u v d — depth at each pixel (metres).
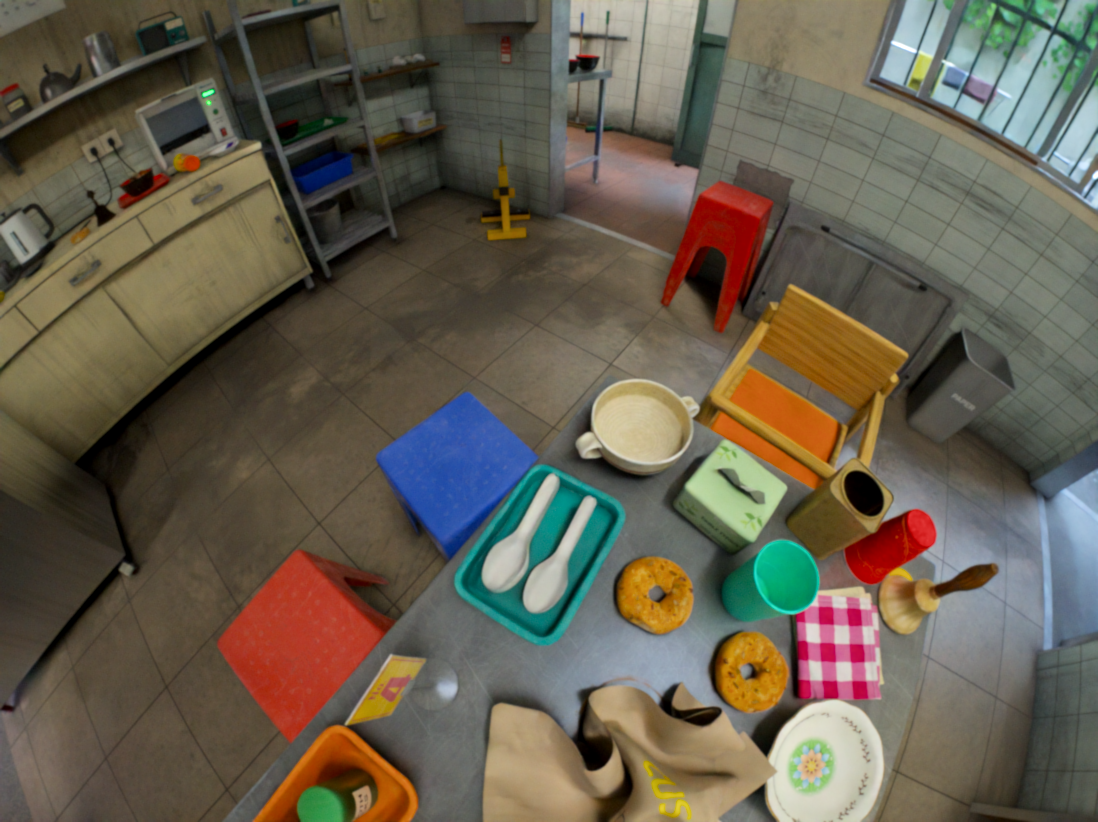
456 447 0.822
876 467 1.340
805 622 0.380
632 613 0.382
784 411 0.788
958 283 1.170
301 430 1.366
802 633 0.370
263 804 0.247
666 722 0.293
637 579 0.400
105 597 0.879
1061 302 0.881
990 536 1.136
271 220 1.486
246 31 1.080
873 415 0.638
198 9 0.861
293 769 0.252
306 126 1.583
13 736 0.466
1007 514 1.190
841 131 1.127
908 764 0.712
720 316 1.695
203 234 1.245
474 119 2.109
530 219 2.350
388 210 2.009
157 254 1.110
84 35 0.565
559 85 1.733
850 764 0.279
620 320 1.773
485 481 0.779
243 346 1.642
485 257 2.066
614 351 1.651
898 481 1.301
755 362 1.652
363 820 0.256
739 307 1.885
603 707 0.337
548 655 0.375
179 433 1.325
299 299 1.856
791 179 1.387
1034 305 0.973
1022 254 0.916
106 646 0.783
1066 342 0.932
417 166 2.424
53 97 0.560
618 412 0.529
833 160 1.223
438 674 0.350
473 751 0.313
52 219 0.835
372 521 1.174
